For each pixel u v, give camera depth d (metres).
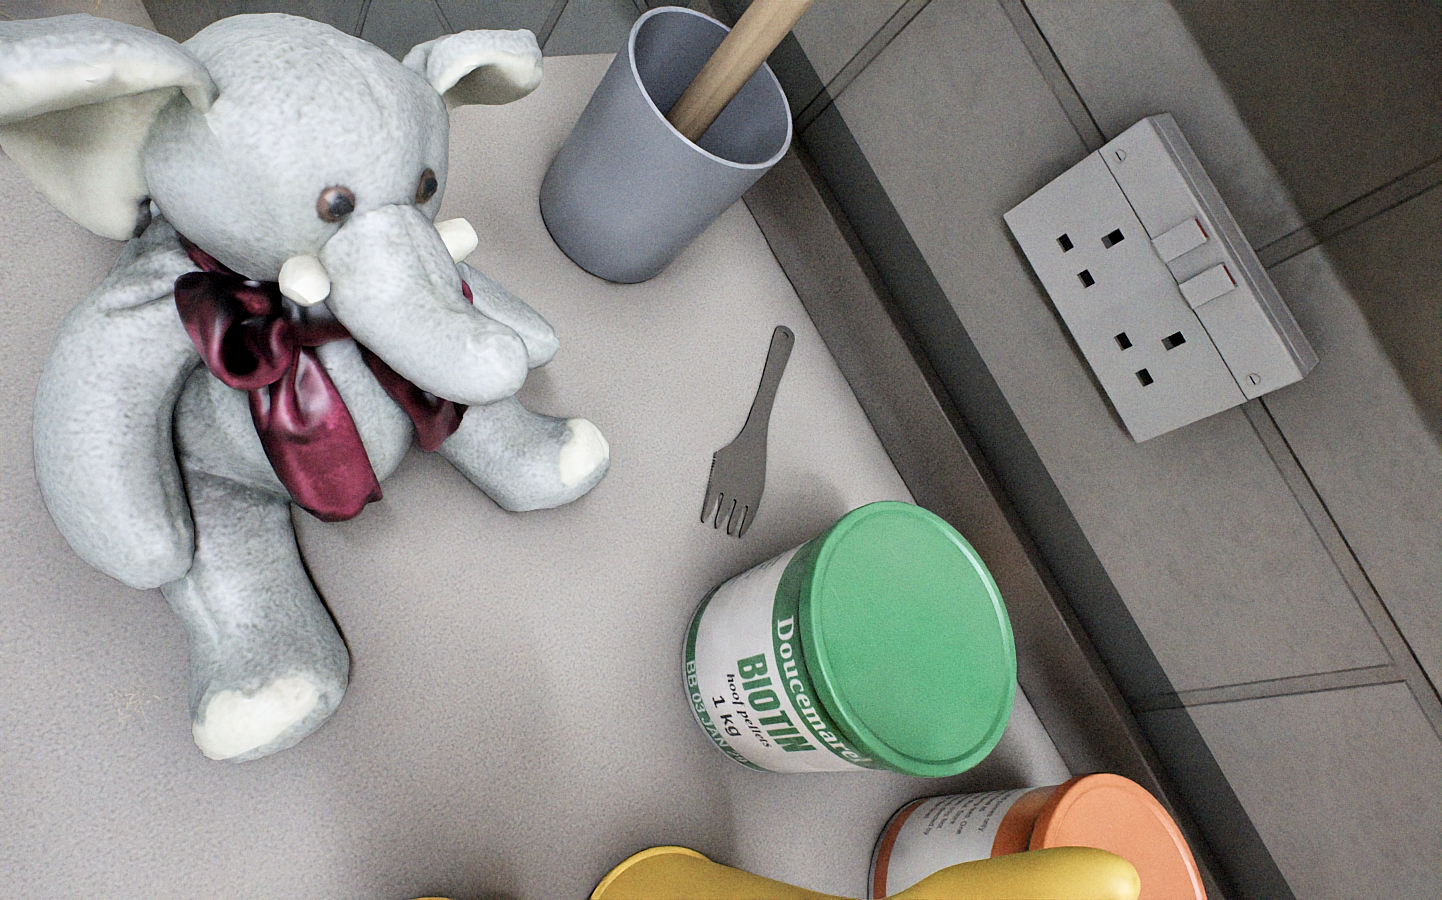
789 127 0.471
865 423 0.616
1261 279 0.419
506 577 0.433
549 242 0.520
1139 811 0.441
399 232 0.277
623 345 0.523
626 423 0.505
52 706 0.321
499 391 0.271
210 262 0.296
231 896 0.330
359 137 0.259
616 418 0.502
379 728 0.378
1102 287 0.454
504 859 0.387
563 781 0.413
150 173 0.254
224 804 0.339
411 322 0.274
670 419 0.523
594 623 0.450
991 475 0.575
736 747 0.446
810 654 0.366
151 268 0.299
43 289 0.367
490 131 0.526
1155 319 0.441
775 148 0.474
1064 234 0.461
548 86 0.564
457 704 0.399
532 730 0.414
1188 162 0.421
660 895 0.372
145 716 0.335
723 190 0.456
